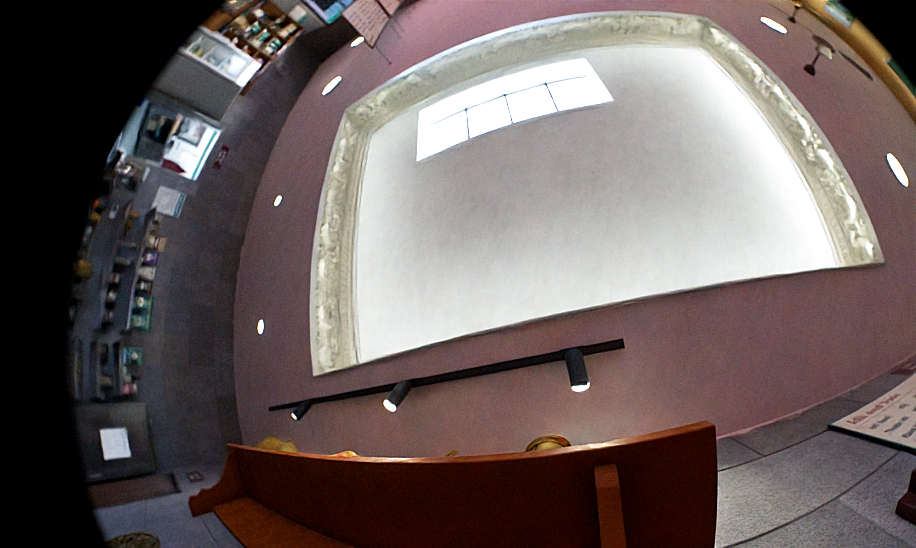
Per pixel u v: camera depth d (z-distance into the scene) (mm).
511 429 978
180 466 820
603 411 905
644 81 1226
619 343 881
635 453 329
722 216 1142
